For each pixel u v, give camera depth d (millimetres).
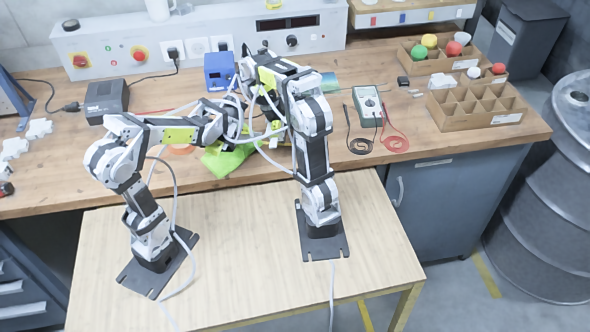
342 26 1599
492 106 1365
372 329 1644
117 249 1108
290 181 1266
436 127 1341
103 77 1573
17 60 1590
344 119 1377
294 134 980
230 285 1030
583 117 1454
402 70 1570
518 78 3000
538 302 1842
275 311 981
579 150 1362
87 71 1541
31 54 1584
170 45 1517
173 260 1071
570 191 1449
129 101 1468
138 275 1042
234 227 1152
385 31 1778
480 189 1539
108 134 817
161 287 1018
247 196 1228
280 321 1809
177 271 1059
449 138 1304
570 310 1811
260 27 1536
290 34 1582
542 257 1680
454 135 1313
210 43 1551
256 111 1414
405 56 1542
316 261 1073
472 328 1769
